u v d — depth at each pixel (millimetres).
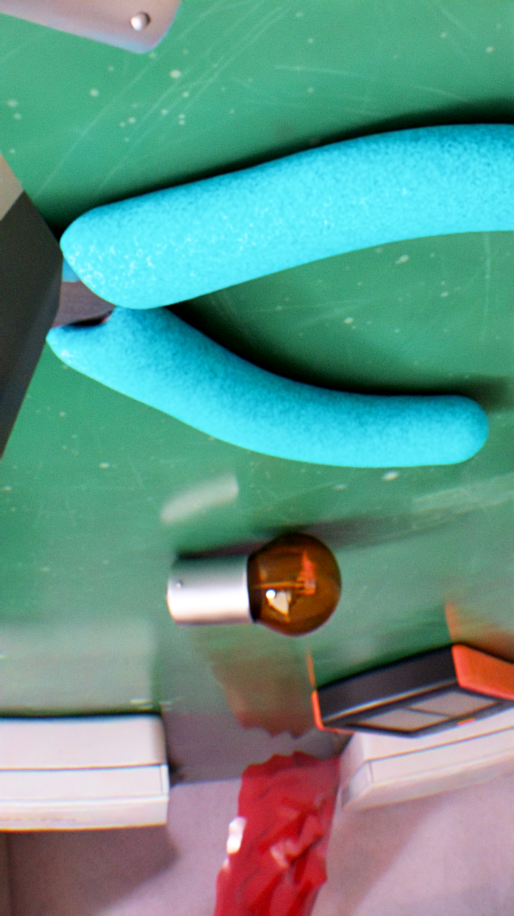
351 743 473
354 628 294
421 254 142
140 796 325
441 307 154
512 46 114
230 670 311
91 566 213
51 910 477
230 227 112
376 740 438
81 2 76
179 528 203
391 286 146
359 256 139
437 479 208
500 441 199
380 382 168
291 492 198
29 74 103
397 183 112
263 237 112
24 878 487
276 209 112
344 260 139
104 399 156
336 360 160
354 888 518
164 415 163
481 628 332
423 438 165
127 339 125
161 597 238
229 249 113
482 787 572
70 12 77
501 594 299
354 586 257
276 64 109
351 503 209
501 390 181
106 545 204
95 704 329
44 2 75
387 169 112
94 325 128
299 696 366
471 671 335
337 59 110
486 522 238
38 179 115
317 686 356
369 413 162
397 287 147
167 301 117
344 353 158
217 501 195
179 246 112
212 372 138
